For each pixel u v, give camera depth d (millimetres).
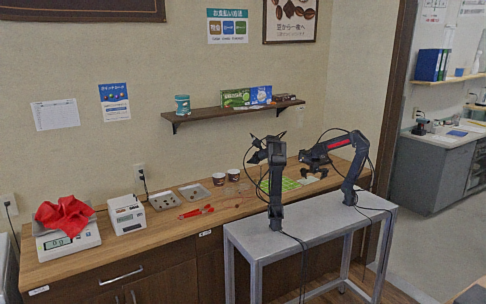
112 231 1680
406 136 3358
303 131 2670
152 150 2024
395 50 2075
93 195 1917
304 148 2737
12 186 1681
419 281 2488
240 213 1827
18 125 1615
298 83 2487
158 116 1979
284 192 2060
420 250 2845
